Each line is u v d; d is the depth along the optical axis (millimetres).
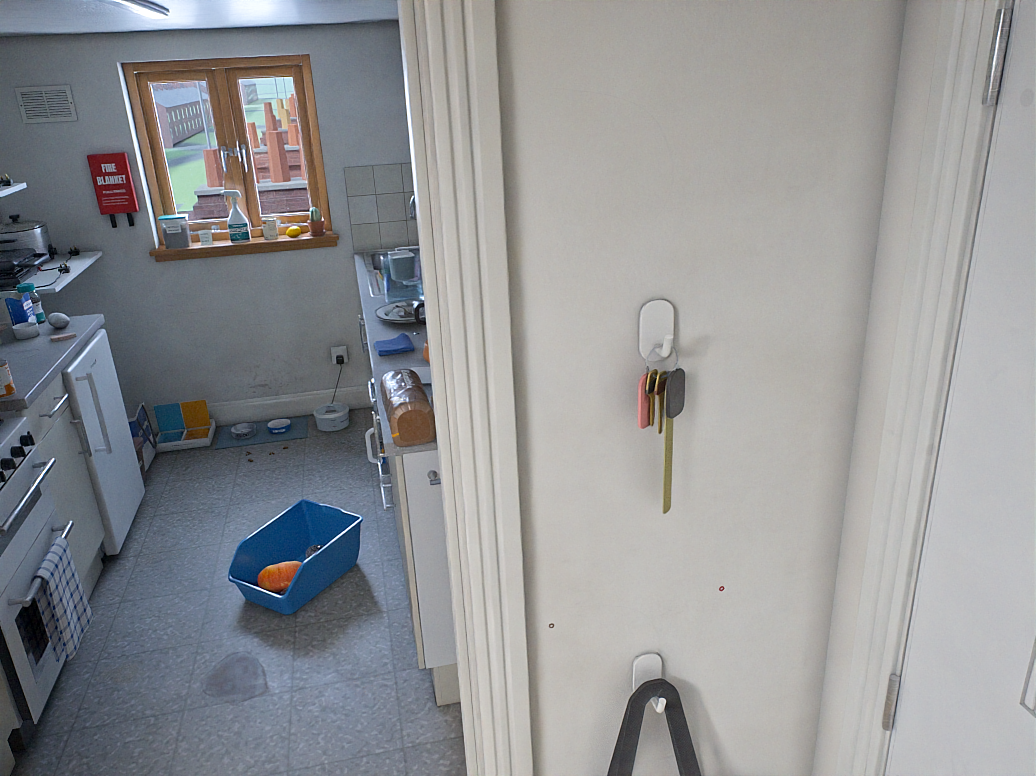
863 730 1003
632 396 887
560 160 778
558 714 1029
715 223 835
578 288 829
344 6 2968
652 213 817
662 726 1076
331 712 2499
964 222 748
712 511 966
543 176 780
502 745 1010
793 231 857
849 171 846
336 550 3079
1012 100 686
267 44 3973
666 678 1046
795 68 794
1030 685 750
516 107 751
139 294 4264
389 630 2851
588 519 933
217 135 4191
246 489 3873
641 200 809
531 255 805
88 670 2730
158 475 4054
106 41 3826
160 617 2981
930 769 904
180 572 3247
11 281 3418
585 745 1058
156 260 4210
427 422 2106
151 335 4352
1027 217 685
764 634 1055
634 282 839
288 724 2461
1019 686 759
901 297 832
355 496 3760
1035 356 695
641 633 1010
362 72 4109
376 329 3098
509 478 873
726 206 831
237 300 4382
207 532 3523
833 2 779
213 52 3936
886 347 890
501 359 821
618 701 1043
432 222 798
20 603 2294
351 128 4193
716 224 835
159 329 4350
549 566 945
